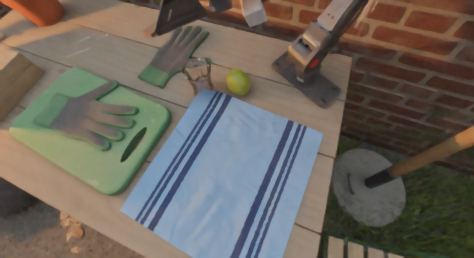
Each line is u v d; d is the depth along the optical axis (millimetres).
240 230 455
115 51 732
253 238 447
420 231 989
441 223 1053
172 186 505
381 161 1162
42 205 1172
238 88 584
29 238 1091
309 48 520
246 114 592
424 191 1106
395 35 674
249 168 519
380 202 1054
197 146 552
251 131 566
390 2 604
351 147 1264
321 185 495
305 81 604
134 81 665
